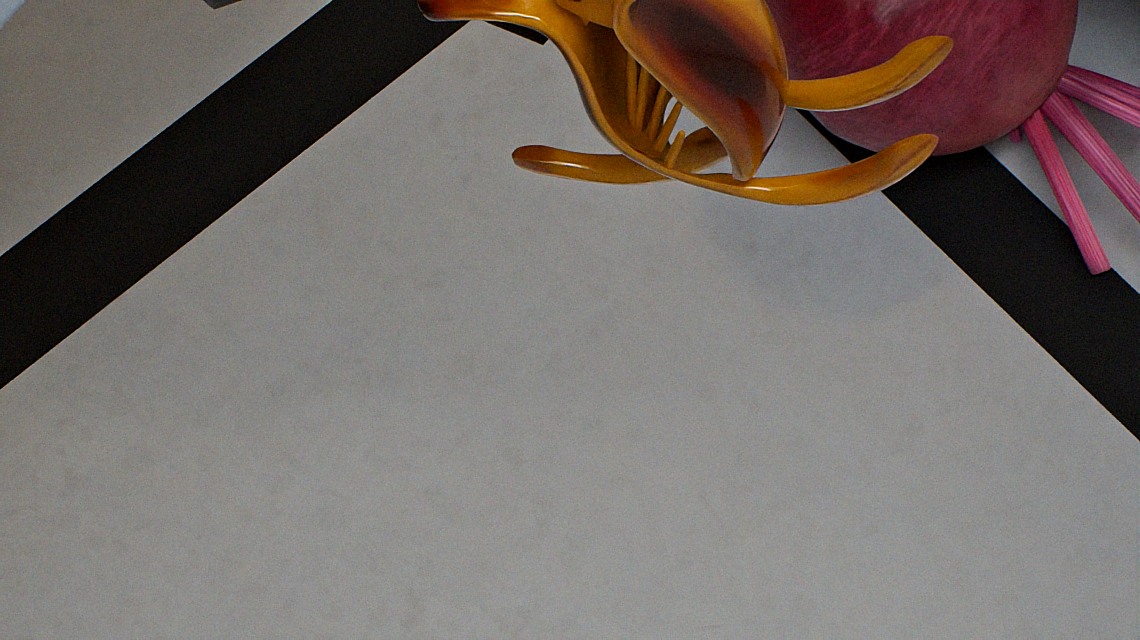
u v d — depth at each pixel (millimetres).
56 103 869
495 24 546
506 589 813
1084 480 824
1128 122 833
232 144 864
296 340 841
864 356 838
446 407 833
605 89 550
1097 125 865
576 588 813
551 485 825
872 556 816
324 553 817
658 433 830
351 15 879
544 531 820
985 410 832
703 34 532
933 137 537
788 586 813
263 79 872
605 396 834
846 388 835
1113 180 834
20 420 832
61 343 841
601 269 849
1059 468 826
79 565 817
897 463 826
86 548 818
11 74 873
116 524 821
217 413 833
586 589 813
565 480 825
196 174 860
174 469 827
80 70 873
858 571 815
